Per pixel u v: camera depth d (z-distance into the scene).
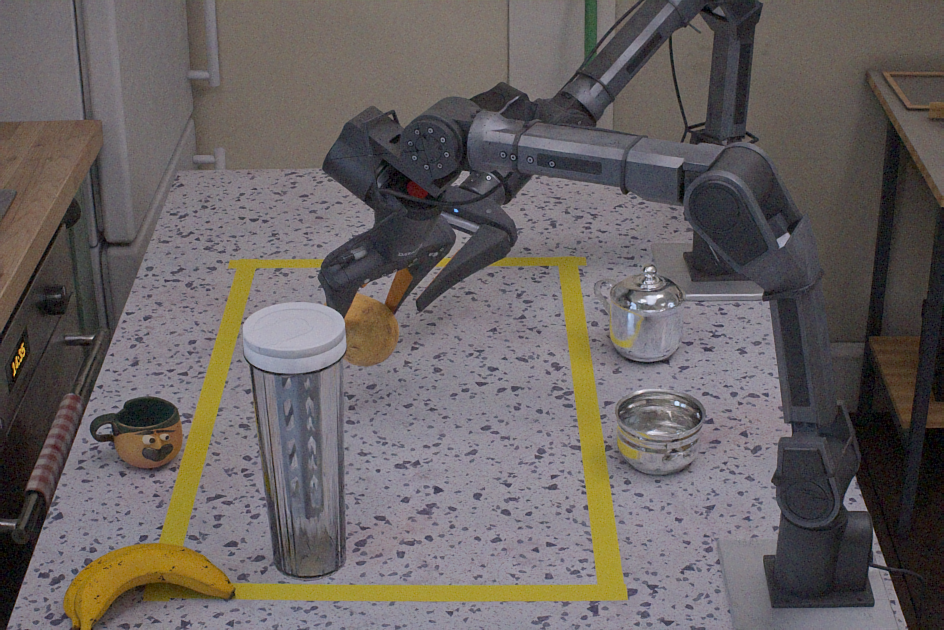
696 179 1.404
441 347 2.020
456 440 1.833
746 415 1.873
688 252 2.216
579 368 1.972
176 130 2.988
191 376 1.960
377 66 3.168
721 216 1.406
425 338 2.041
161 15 2.833
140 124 2.675
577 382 1.943
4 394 1.988
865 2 3.096
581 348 2.015
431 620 1.549
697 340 2.030
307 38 3.143
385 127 1.571
